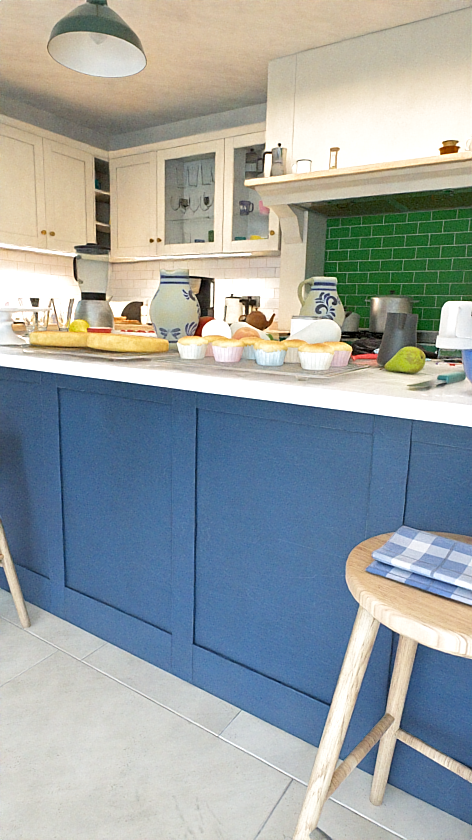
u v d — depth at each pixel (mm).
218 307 4213
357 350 1516
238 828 1068
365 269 3527
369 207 3244
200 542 1386
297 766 1218
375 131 2846
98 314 2172
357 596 734
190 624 1437
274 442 1217
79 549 1668
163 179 3929
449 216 3201
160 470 1427
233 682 1382
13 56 3165
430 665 1090
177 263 4371
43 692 1429
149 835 1049
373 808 1119
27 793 1132
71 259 4404
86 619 1686
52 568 1746
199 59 3137
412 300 3096
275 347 997
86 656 1585
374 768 1188
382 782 1095
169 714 1364
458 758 1086
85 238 4112
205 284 3760
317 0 2514
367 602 710
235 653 1375
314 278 1716
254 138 3479
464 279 3206
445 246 3238
